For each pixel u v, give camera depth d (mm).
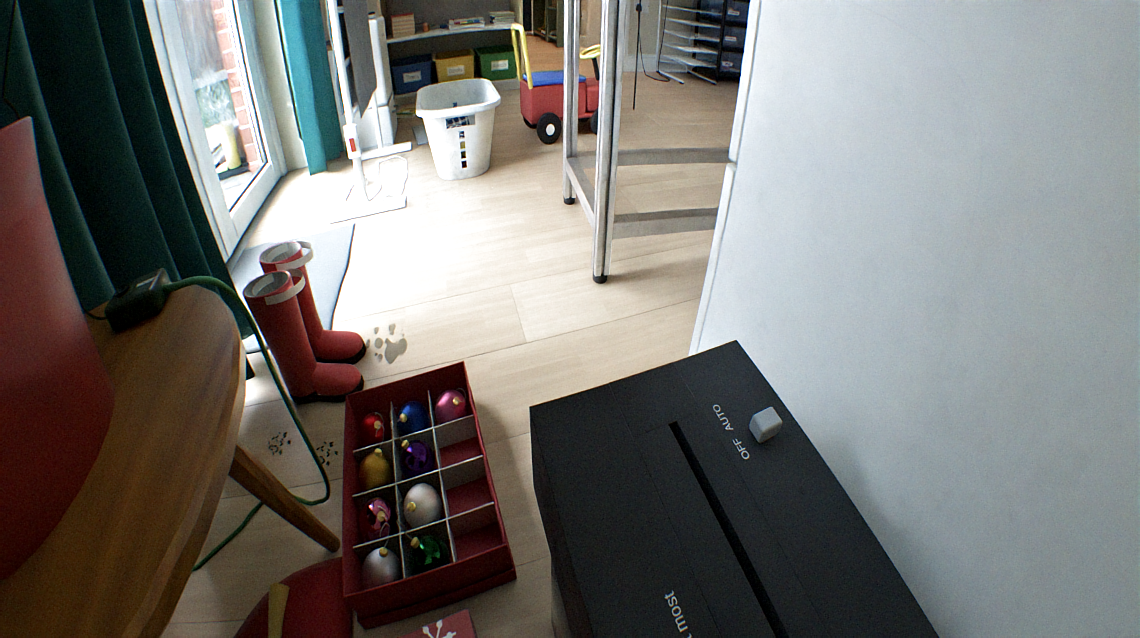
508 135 1845
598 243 937
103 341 232
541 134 1696
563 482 229
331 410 704
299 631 398
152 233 447
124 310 239
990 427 151
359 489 570
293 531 525
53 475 121
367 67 1296
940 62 159
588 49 1770
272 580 465
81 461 143
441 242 1145
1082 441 96
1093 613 76
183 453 173
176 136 549
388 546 496
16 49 193
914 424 206
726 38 2808
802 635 155
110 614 103
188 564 142
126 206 408
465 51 2633
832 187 260
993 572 141
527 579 506
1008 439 139
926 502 195
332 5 952
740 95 346
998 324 146
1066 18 85
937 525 185
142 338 239
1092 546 84
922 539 196
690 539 200
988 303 151
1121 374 78
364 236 1182
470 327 882
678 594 179
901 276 210
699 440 247
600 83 786
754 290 368
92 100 327
